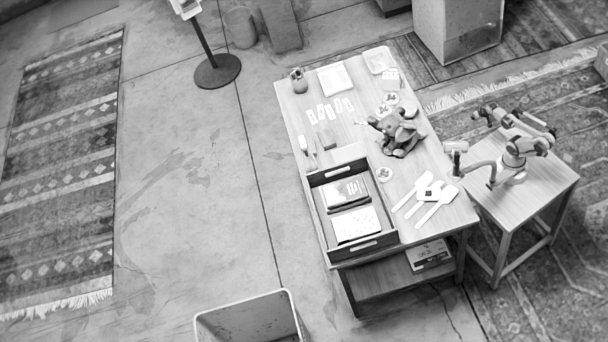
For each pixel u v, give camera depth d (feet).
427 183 7.427
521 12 12.553
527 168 7.292
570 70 11.175
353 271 8.883
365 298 8.557
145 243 10.924
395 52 12.609
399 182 7.561
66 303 10.442
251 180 11.295
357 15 13.730
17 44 16.906
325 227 7.348
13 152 13.601
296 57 13.257
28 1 17.823
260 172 11.368
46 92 14.811
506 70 11.575
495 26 11.504
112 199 11.817
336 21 13.760
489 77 11.559
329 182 7.756
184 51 14.407
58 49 16.031
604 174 9.542
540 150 6.248
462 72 11.796
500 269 8.052
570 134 10.228
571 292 8.427
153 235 11.001
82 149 13.013
